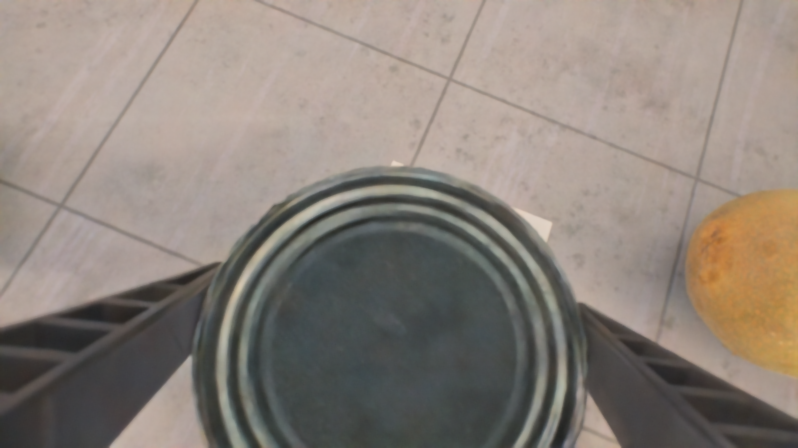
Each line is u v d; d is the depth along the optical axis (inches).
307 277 4.47
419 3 6.79
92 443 2.88
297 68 6.35
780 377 5.78
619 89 6.68
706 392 3.30
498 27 6.79
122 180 5.75
